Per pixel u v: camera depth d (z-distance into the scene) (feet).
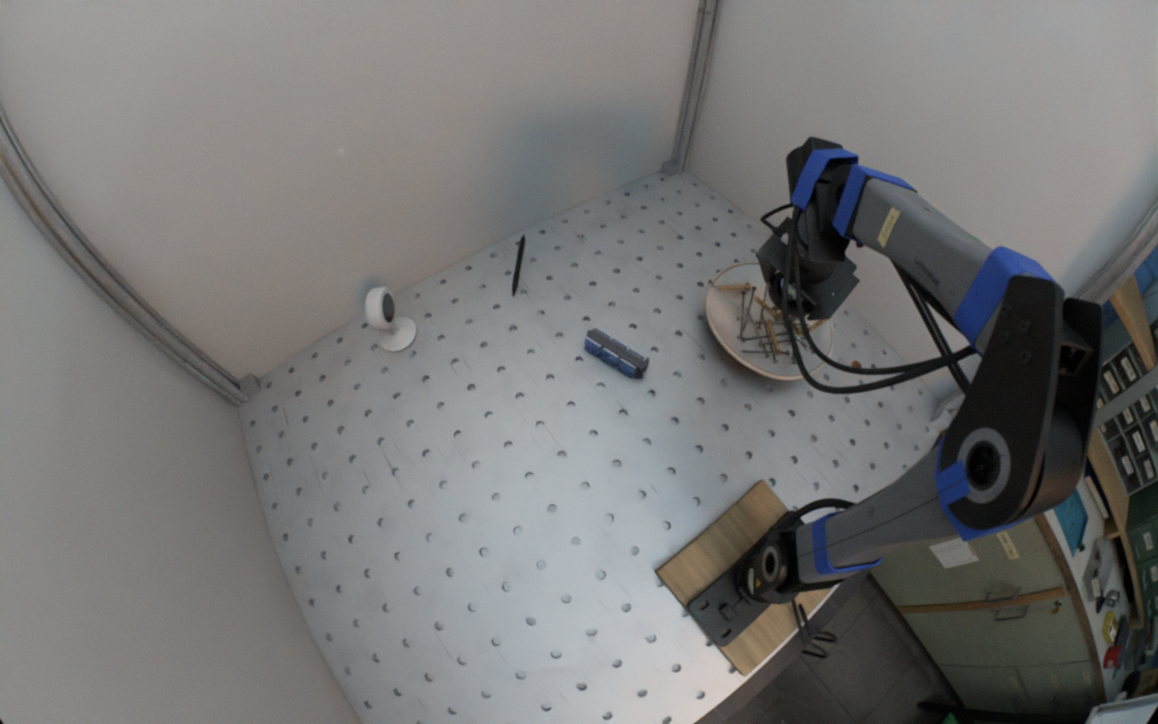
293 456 1.692
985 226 1.198
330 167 1.416
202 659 0.623
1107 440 1.267
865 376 1.936
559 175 2.285
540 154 2.079
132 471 0.790
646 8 1.635
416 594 1.420
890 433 1.756
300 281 1.708
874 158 1.573
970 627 2.191
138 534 0.682
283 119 1.129
